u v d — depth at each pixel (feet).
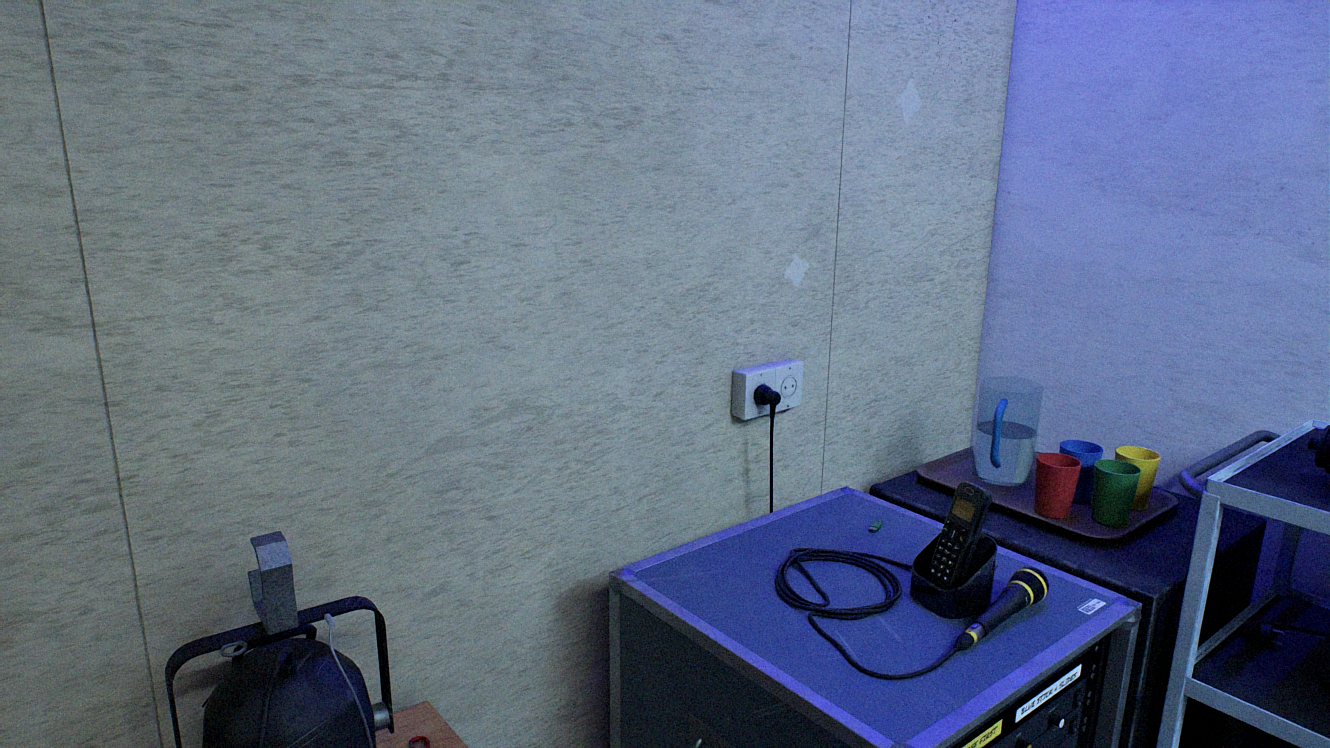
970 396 7.028
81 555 3.352
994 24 6.189
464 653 4.536
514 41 3.997
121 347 3.288
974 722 3.383
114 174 3.160
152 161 3.224
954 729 3.319
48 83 2.989
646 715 4.409
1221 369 5.651
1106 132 5.964
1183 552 4.874
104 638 3.464
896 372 6.343
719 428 5.343
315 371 3.755
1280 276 5.321
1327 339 5.189
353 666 3.472
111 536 3.402
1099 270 6.147
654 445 5.045
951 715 3.397
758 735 3.750
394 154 3.768
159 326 3.352
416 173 3.845
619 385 4.794
